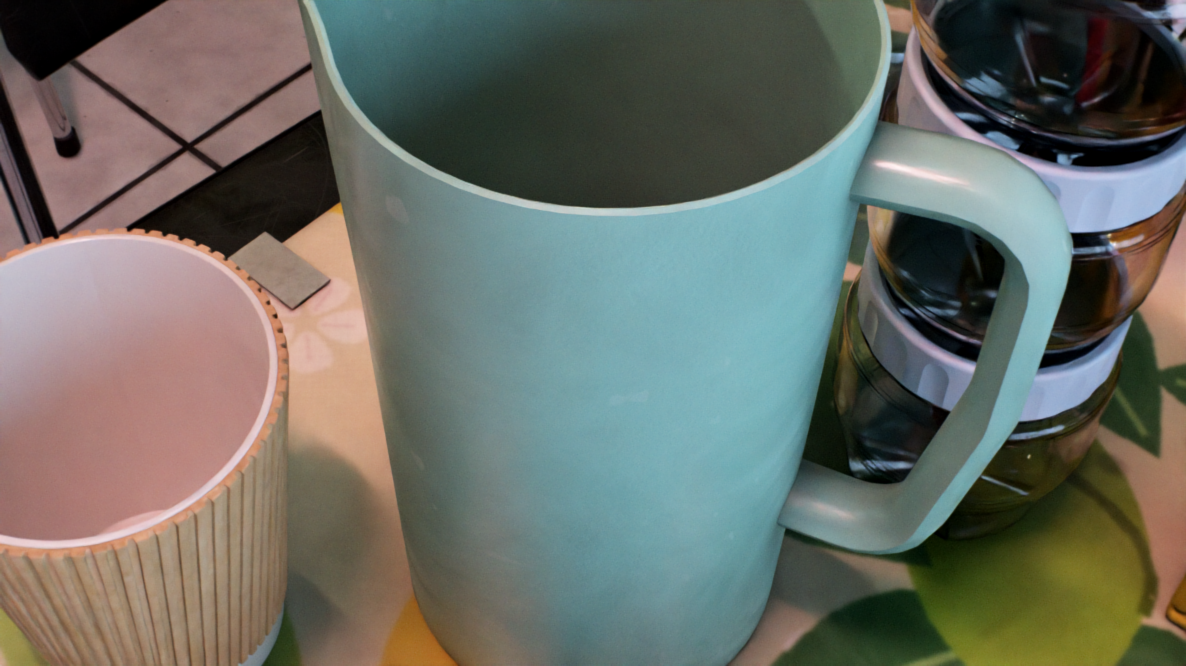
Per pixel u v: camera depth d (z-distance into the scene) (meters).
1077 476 0.504
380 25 0.374
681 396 0.336
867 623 0.469
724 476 0.368
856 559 0.484
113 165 1.672
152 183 1.654
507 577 0.397
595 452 0.347
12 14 0.787
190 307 0.427
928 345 0.421
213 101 1.738
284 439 0.397
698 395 0.338
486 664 0.441
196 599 0.394
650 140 0.426
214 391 0.446
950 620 0.470
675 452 0.351
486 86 0.405
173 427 0.464
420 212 0.308
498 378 0.334
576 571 0.386
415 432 0.375
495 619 0.417
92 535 0.480
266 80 1.761
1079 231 0.372
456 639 0.444
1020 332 0.334
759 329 0.330
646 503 0.365
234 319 0.417
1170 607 0.465
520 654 0.426
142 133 1.704
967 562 0.483
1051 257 0.321
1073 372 0.416
